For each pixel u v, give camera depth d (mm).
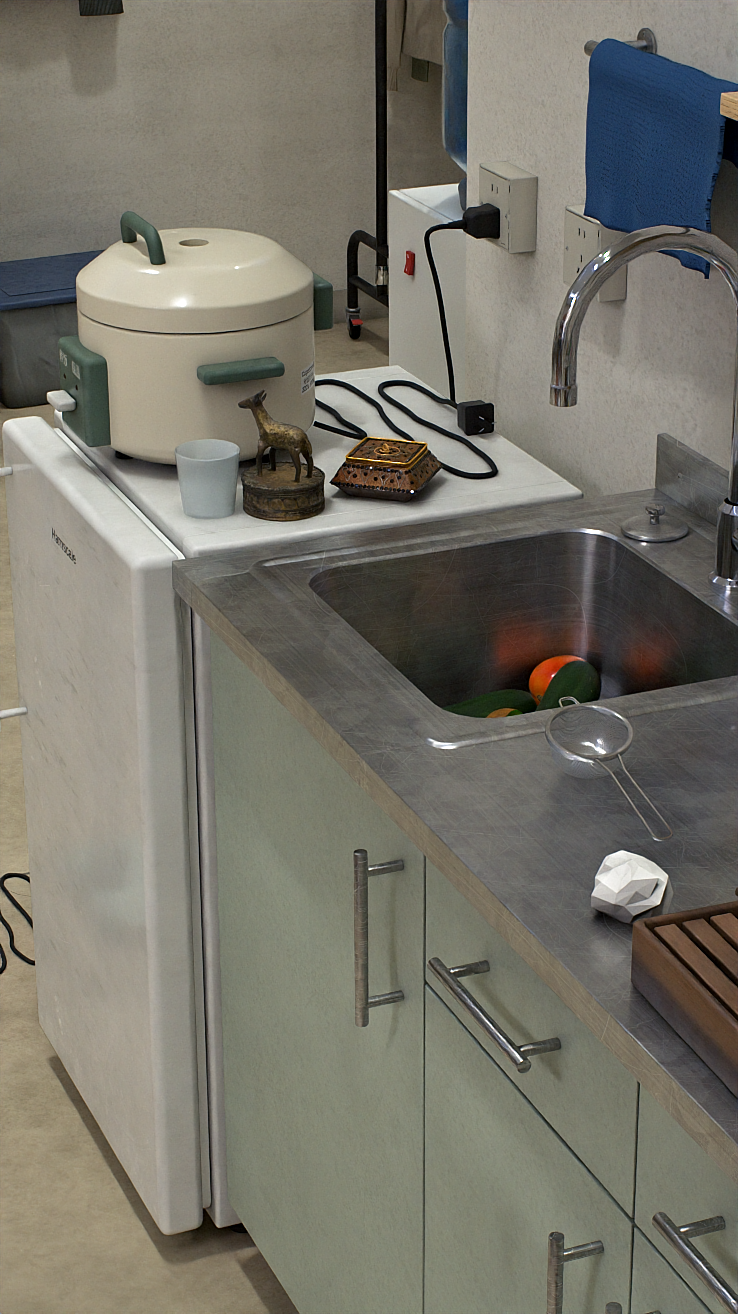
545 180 3013
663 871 1988
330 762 2426
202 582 2610
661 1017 1859
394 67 6133
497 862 2072
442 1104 2298
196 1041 2918
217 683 2705
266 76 6171
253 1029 2778
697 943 1867
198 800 2818
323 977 2541
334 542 2709
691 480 2775
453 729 2290
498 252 3159
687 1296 1902
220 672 2690
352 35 6216
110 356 2847
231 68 6132
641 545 2691
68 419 2932
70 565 2900
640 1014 1863
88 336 2871
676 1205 1895
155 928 2841
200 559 2667
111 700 2831
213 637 2693
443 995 2255
